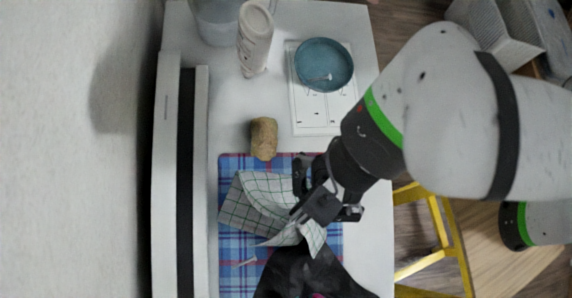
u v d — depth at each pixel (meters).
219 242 0.706
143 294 0.724
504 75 0.231
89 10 0.434
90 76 0.463
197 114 0.709
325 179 0.498
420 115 0.251
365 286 0.697
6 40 0.250
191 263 0.663
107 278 0.516
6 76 0.258
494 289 0.659
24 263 0.286
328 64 0.773
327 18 0.802
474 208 0.692
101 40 0.494
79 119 0.433
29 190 0.307
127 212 0.647
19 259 0.277
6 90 0.260
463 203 0.694
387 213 0.724
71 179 0.409
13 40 0.261
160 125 0.703
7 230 0.262
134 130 0.703
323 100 0.762
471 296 0.677
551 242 0.524
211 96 0.760
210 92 0.762
